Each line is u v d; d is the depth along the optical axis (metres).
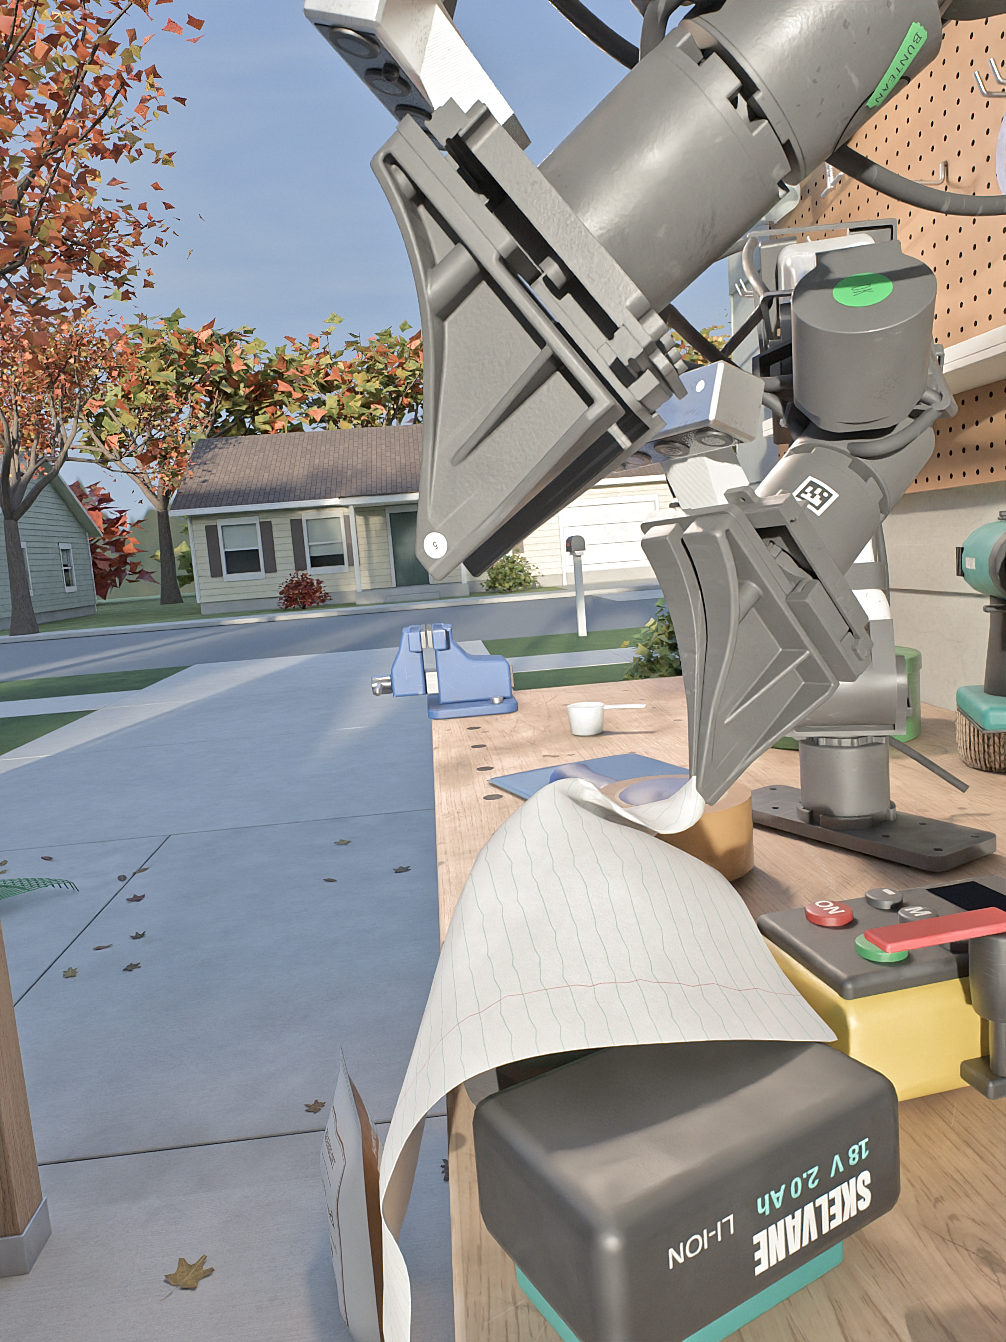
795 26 0.246
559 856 0.354
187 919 3.117
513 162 0.260
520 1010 0.298
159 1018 2.433
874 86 0.257
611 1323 0.236
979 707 0.719
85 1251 1.606
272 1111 1.977
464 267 0.268
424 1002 2.407
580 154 0.267
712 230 0.271
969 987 0.365
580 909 0.333
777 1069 0.294
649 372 0.277
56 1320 1.460
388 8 0.260
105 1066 2.213
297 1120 1.938
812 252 0.633
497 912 0.339
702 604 0.419
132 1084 2.125
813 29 0.245
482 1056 0.286
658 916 0.338
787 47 0.247
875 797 0.669
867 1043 0.354
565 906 0.334
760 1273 0.259
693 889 0.359
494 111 0.285
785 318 0.499
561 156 0.271
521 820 0.375
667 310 0.411
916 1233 0.305
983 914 0.348
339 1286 1.382
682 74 0.255
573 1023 0.293
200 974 2.681
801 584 0.411
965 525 1.075
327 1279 1.501
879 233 0.654
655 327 0.263
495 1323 0.282
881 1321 0.272
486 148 0.262
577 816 0.374
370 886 3.296
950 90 0.988
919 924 0.343
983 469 0.988
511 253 0.260
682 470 0.408
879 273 0.395
